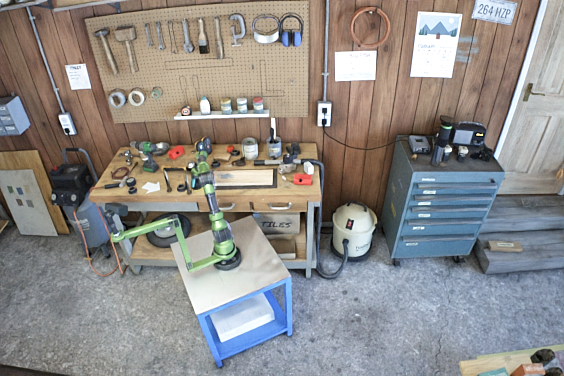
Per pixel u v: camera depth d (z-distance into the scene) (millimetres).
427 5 1995
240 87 2366
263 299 2361
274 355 2289
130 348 2316
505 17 1991
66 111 2510
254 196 2198
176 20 2076
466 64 2221
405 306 2543
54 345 2296
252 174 2336
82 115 2534
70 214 2613
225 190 2251
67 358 2223
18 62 2240
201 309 1791
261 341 2253
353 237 2680
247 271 1983
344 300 2616
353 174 2842
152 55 2220
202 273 1976
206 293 1869
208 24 2095
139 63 2254
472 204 2381
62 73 2311
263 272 1975
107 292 2692
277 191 2229
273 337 2396
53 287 2712
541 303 2441
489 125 2508
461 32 2085
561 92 2290
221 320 2237
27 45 2162
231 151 2555
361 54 2222
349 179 2875
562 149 2614
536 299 2475
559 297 2462
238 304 2333
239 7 2028
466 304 2511
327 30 2114
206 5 2019
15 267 2869
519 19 1991
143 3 2025
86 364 2199
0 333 2336
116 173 2435
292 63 2252
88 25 2074
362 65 2269
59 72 2305
